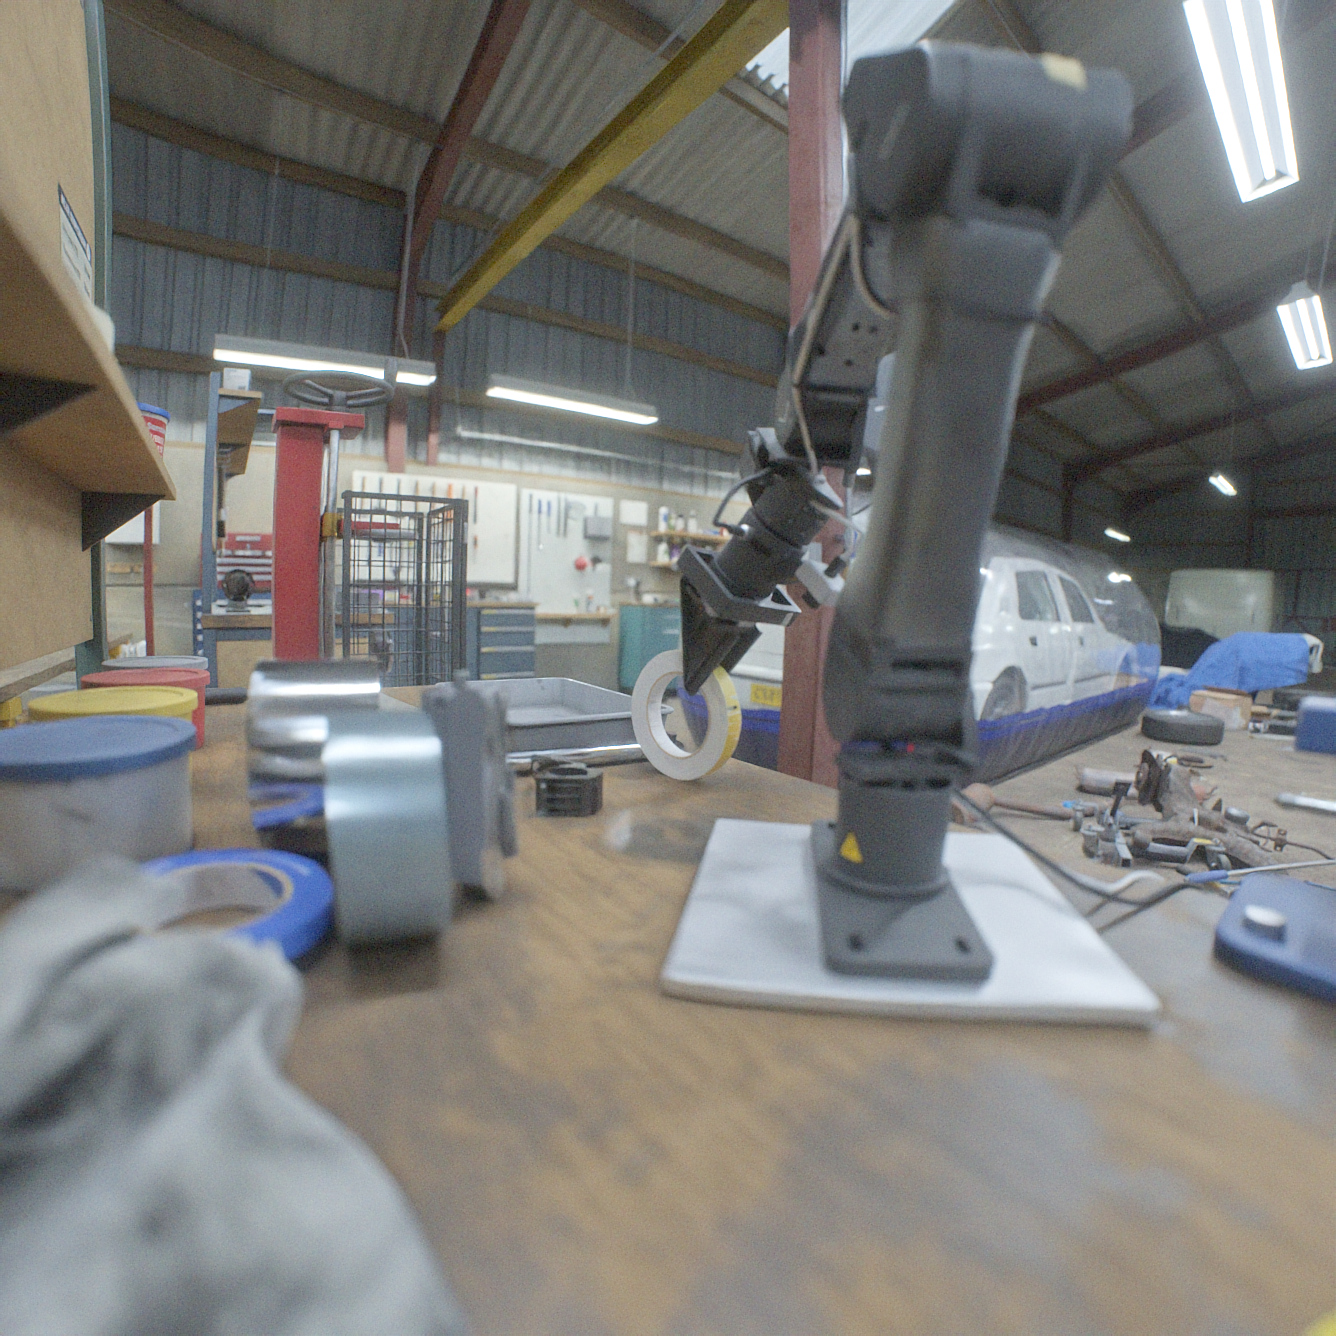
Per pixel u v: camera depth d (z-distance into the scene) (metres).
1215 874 1.934
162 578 4.046
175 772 0.346
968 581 0.295
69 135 0.622
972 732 0.320
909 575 0.292
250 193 4.175
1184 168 5.118
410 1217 0.145
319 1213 0.113
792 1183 0.162
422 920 0.267
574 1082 0.206
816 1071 0.212
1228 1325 0.123
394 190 4.732
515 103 4.160
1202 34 2.001
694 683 0.581
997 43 3.915
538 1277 0.132
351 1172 0.126
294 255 4.373
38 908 0.149
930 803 0.307
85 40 0.693
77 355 0.291
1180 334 7.526
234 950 0.162
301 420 1.158
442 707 0.333
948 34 3.855
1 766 0.271
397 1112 0.183
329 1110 0.179
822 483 0.515
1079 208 0.227
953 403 0.259
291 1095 0.126
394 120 3.986
